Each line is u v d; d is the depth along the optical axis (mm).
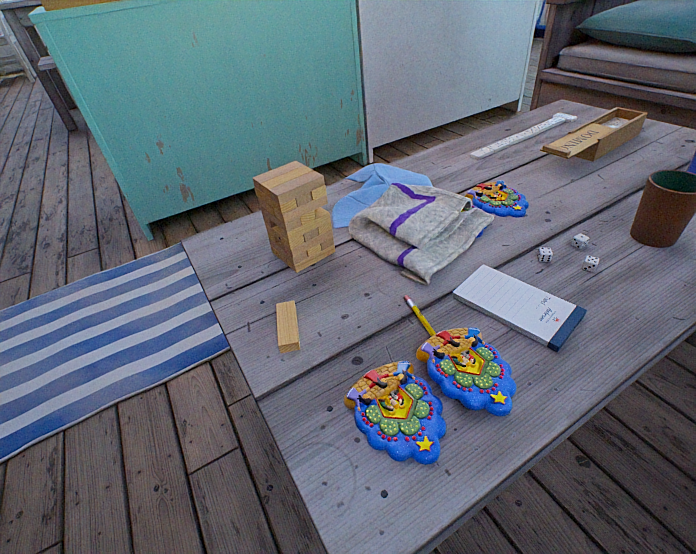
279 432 399
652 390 859
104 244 1552
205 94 1378
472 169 801
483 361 425
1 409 979
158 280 1326
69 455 874
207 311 1181
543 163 790
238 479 797
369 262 598
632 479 728
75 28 1121
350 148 1796
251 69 1412
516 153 838
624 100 1253
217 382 1023
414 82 1787
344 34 1516
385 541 318
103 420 934
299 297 552
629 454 762
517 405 397
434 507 333
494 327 477
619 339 446
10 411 972
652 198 531
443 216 614
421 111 1891
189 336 1111
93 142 2540
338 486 354
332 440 387
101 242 1566
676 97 1113
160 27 1218
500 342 459
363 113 1762
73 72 1168
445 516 327
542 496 721
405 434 375
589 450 775
